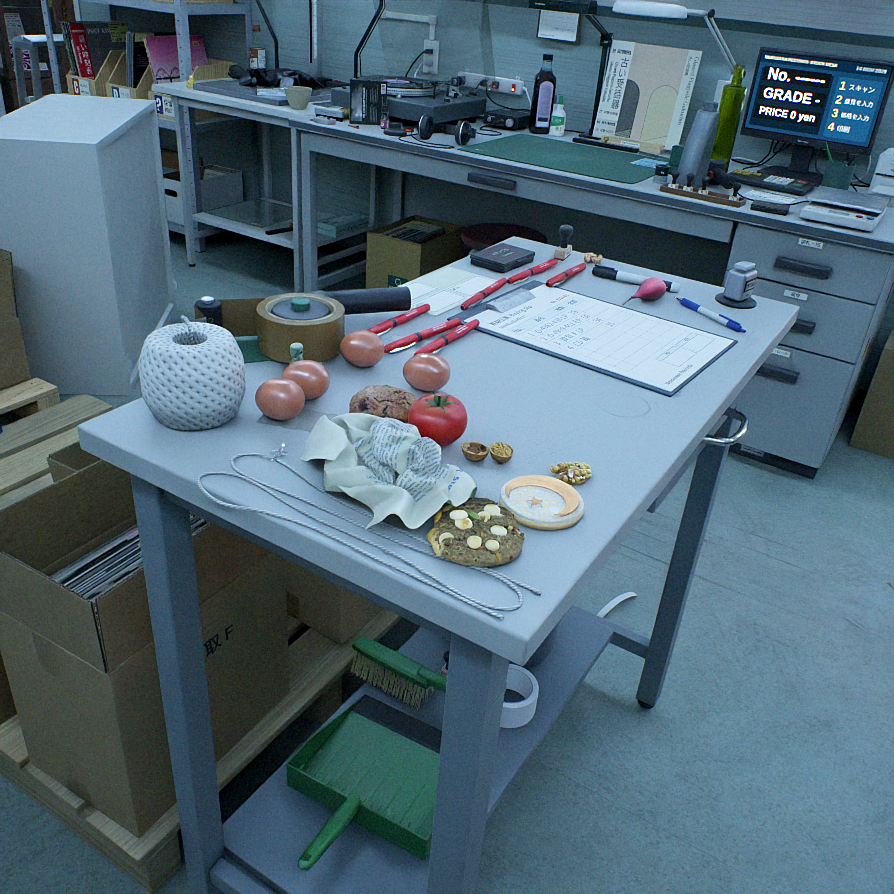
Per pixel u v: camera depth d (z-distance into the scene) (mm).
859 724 1687
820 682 1781
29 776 1338
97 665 1082
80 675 1119
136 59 3684
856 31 2546
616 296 1256
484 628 624
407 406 844
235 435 824
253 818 1231
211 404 805
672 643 1594
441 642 1574
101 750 1183
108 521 1326
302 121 2905
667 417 926
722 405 979
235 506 721
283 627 1420
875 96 2471
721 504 2355
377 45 3430
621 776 1536
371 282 3315
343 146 2879
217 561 1202
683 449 869
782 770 1575
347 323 1090
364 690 1458
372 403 837
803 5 2592
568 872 1366
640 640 1636
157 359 784
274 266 3799
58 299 2468
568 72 3059
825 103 2548
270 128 3896
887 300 2626
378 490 707
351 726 1384
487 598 642
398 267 3220
